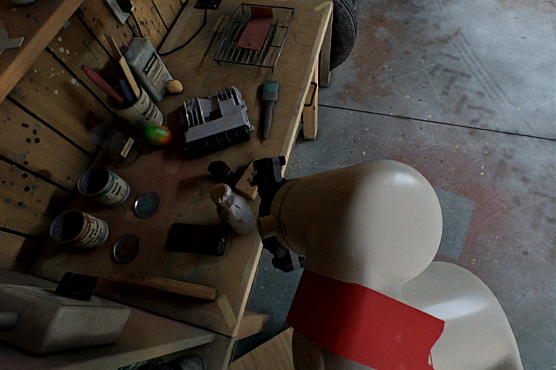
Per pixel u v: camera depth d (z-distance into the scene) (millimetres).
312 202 186
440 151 1765
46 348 270
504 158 1710
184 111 949
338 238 155
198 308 700
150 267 752
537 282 1424
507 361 176
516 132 1773
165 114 961
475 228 1557
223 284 718
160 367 517
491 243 1518
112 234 799
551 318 1357
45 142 776
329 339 143
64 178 850
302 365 163
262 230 242
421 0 2337
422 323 155
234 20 1128
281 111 924
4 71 458
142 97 839
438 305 169
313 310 156
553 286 1411
